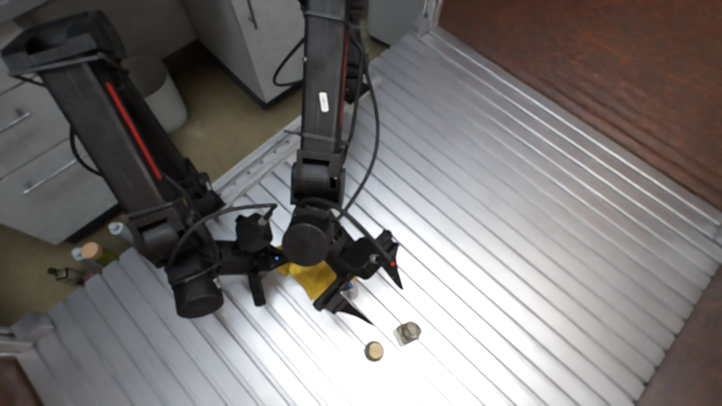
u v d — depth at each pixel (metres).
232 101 1.820
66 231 1.384
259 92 1.647
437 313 0.684
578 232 0.748
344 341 0.665
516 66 0.892
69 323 0.678
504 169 0.807
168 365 0.660
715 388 0.518
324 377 0.641
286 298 0.707
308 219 0.469
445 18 0.950
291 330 0.684
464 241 0.740
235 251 0.567
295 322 0.678
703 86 0.644
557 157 0.819
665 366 0.634
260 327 0.676
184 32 1.786
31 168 1.124
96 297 0.697
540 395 0.629
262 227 0.529
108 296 0.697
